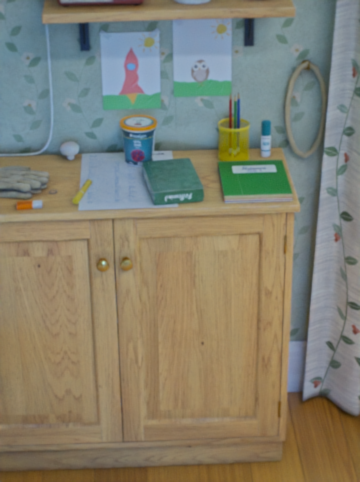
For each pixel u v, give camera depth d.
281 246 2.861
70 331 2.951
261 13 2.740
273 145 3.121
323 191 3.095
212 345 2.991
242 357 3.013
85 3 2.755
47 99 3.030
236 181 2.874
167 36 2.963
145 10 2.729
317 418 3.367
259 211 2.799
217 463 3.190
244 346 2.998
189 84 3.026
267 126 3.006
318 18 2.957
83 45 2.959
